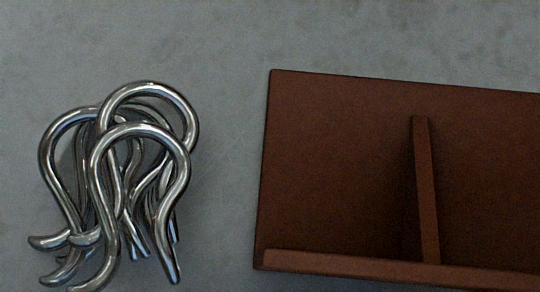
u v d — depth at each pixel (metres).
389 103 0.396
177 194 0.379
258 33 0.404
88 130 0.390
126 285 0.395
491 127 0.395
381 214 0.392
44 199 0.398
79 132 0.390
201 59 0.403
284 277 0.395
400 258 0.390
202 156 0.399
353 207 0.393
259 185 0.397
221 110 0.401
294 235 0.392
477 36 0.403
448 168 0.394
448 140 0.395
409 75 0.402
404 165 0.394
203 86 0.402
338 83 0.397
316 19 0.404
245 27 0.404
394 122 0.395
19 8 0.404
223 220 0.397
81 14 0.404
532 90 0.402
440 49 0.403
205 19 0.404
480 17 0.404
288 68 0.402
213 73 0.402
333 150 0.395
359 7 0.404
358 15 0.404
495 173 0.394
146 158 0.399
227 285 0.395
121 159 0.399
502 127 0.395
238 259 0.396
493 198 0.393
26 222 0.397
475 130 0.395
